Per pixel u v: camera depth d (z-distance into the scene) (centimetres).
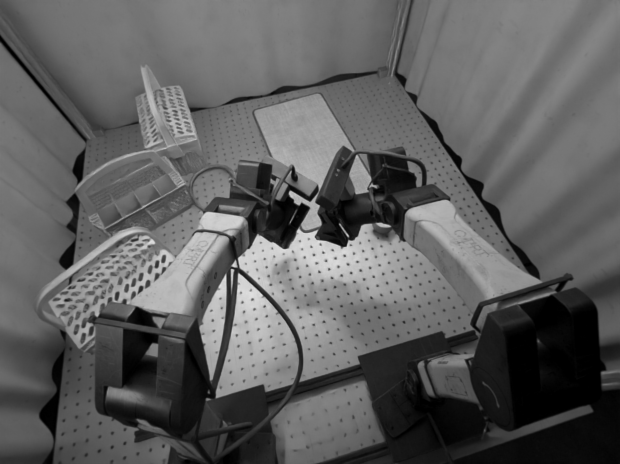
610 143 55.9
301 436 64.6
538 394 29.0
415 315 75.8
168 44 96.0
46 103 93.0
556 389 29.1
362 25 107.3
